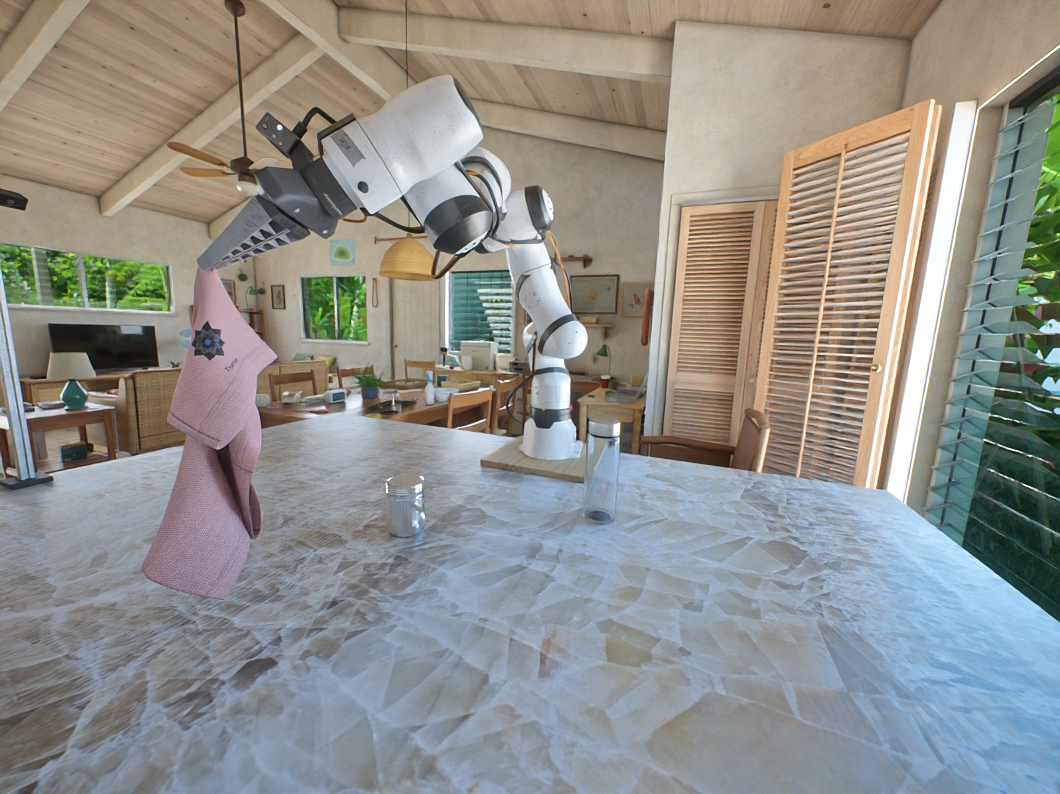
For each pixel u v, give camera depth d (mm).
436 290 5459
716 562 641
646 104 3264
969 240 1488
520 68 3336
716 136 2297
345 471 991
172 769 319
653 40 2493
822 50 2074
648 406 2636
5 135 3767
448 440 1302
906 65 1964
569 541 691
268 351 512
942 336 1552
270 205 427
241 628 469
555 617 505
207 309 452
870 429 1632
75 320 4796
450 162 481
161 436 3296
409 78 4171
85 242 4819
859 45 2019
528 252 974
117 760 324
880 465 1749
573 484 955
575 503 848
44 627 461
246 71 3713
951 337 1542
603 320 4692
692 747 350
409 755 336
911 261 1553
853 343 2188
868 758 345
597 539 701
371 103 4461
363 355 6097
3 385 820
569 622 497
